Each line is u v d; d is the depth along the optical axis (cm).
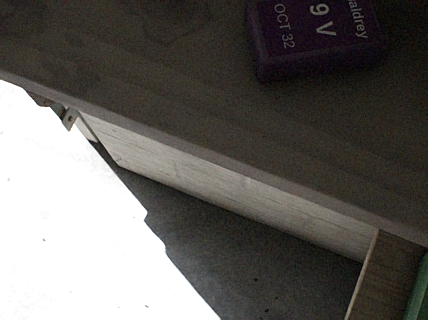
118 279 107.2
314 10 17.7
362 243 89.5
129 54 19.2
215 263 107.7
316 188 17.7
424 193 17.5
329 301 104.9
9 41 19.6
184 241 109.2
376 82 18.7
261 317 104.4
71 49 19.4
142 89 18.8
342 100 18.5
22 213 111.6
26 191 113.0
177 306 105.4
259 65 17.6
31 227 110.6
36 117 118.0
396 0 19.7
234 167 19.1
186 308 105.2
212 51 19.2
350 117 18.3
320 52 17.3
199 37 19.4
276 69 17.7
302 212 86.0
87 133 110.8
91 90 18.9
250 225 109.9
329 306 104.7
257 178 19.2
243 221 110.1
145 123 18.5
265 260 107.7
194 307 105.2
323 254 107.7
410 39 19.2
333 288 105.7
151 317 104.8
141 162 100.4
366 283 65.1
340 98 18.6
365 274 65.4
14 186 113.4
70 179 113.6
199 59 19.1
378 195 17.5
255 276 106.8
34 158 115.1
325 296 105.3
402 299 64.4
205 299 105.7
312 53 17.2
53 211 111.6
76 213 111.3
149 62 19.1
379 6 19.6
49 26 19.7
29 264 108.3
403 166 17.8
